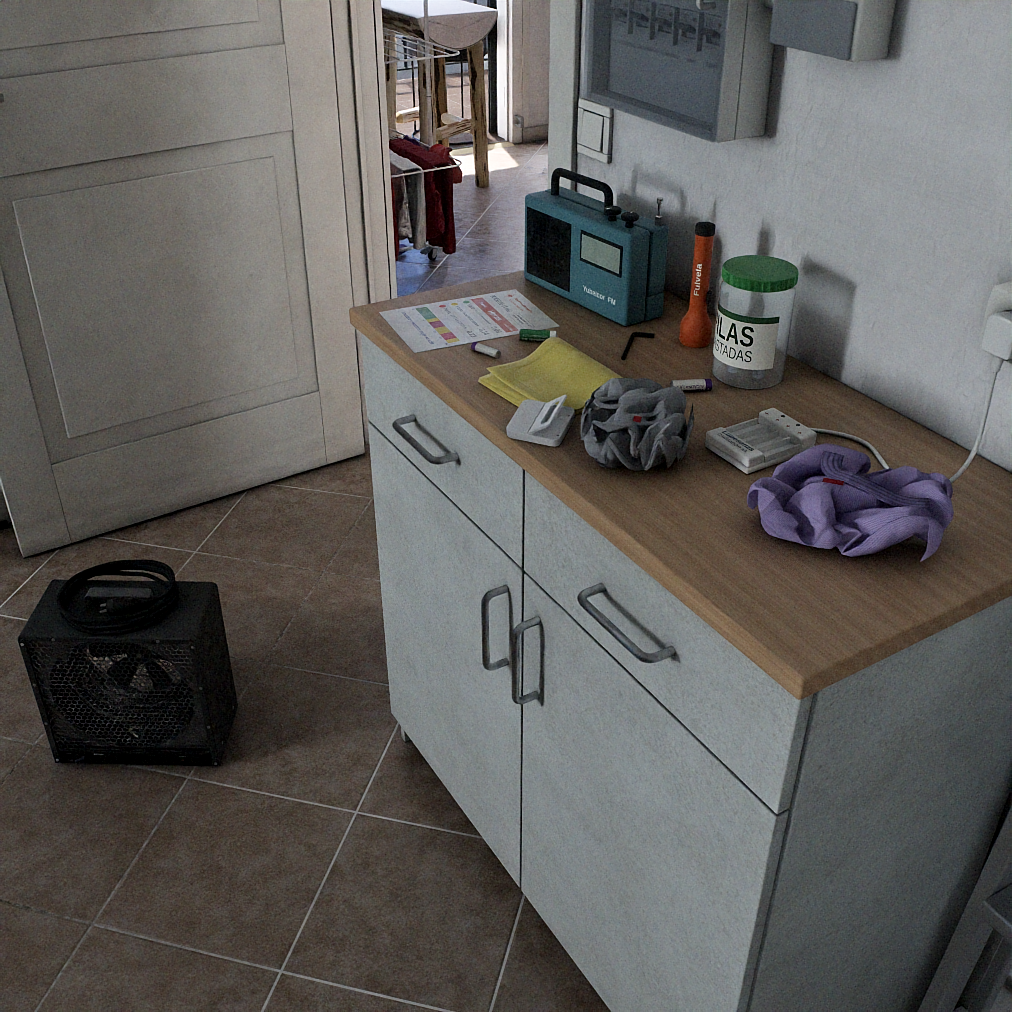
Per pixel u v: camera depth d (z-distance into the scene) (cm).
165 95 218.9
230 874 175.0
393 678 189.0
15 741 199.8
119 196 223.3
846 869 112.6
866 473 116.1
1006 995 138.8
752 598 97.9
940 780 114.5
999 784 124.2
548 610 128.7
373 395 159.0
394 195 359.4
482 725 158.2
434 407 141.1
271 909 169.4
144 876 174.5
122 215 225.4
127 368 241.3
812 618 95.4
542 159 530.2
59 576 243.2
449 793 189.7
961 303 116.1
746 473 115.9
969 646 103.2
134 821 184.1
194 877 174.4
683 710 108.6
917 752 108.2
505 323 149.6
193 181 230.3
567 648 127.2
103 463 248.2
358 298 271.4
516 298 157.1
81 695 185.8
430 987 158.0
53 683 187.7
